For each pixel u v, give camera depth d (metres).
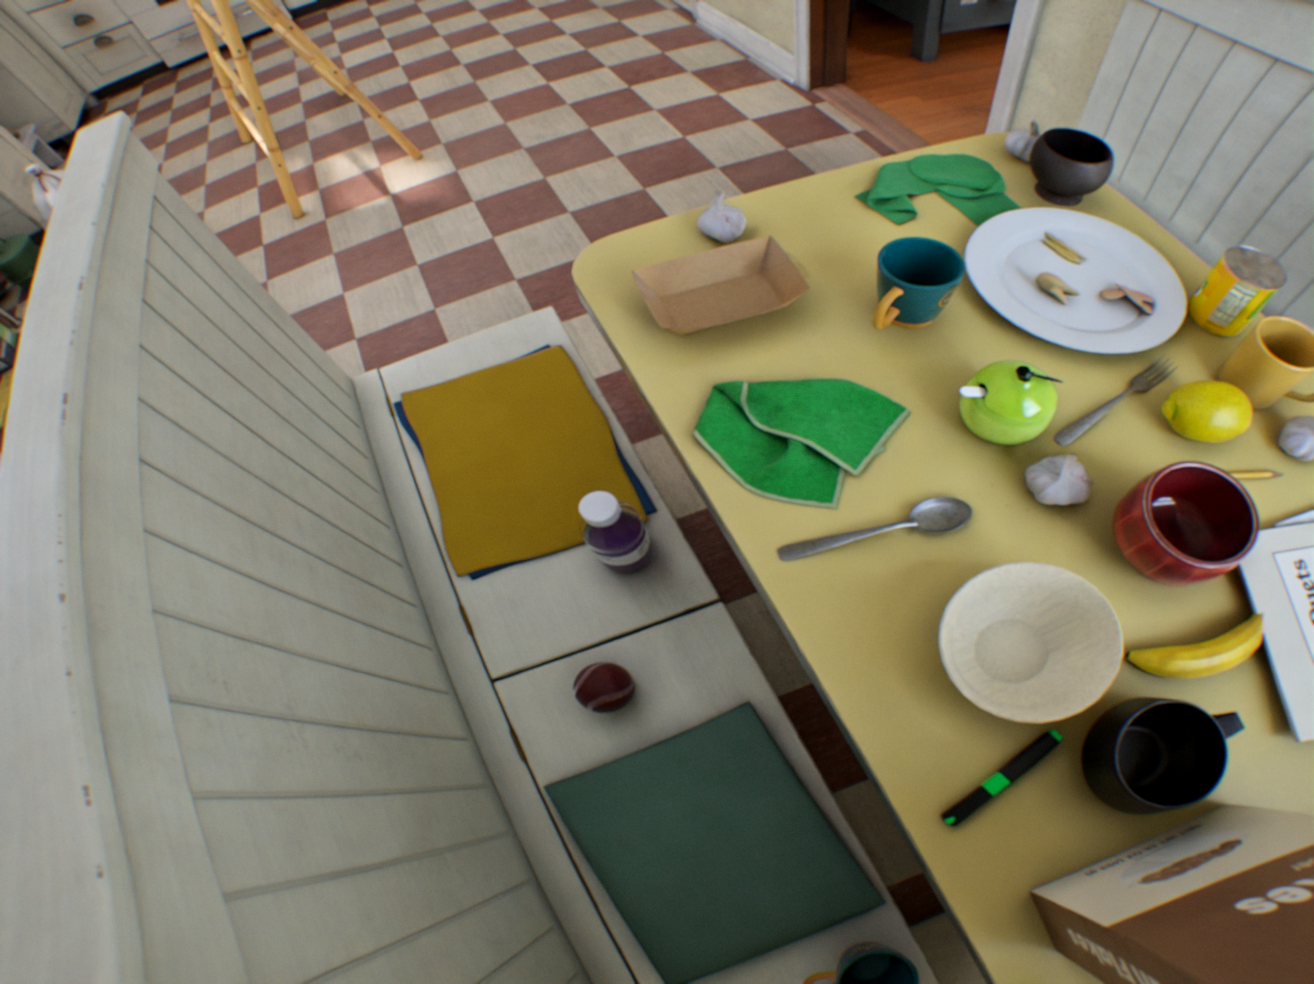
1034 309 0.739
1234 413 0.582
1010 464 0.660
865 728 0.562
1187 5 0.863
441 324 1.851
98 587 0.373
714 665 0.907
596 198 2.026
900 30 2.398
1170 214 1.140
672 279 0.802
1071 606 0.551
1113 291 0.725
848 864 0.738
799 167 1.994
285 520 0.708
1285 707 0.488
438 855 0.609
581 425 1.106
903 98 2.138
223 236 2.238
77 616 0.331
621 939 0.744
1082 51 1.133
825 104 2.155
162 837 0.308
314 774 0.505
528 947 0.639
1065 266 0.764
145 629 0.398
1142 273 0.740
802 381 0.712
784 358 0.753
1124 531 0.555
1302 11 0.756
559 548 1.008
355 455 1.047
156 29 2.981
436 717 0.818
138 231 0.614
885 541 0.640
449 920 0.540
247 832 0.387
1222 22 0.835
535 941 0.664
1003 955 0.447
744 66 2.335
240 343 0.799
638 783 0.811
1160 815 0.480
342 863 0.461
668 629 0.938
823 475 0.678
